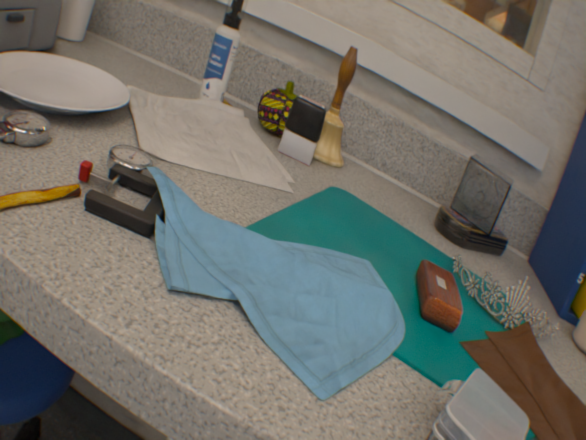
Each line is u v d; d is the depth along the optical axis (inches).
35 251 10.72
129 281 11.55
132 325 10.27
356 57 27.74
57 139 16.52
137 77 28.61
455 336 15.97
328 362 12.06
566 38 26.92
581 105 27.75
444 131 31.00
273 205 19.68
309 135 26.08
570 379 16.93
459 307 15.89
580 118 28.00
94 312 10.02
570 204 25.83
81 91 21.33
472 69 29.42
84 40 32.40
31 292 10.07
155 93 26.99
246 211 18.09
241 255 14.58
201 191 17.95
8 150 14.19
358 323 13.91
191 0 32.98
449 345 15.23
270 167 23.09
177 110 25.08
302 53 32.10
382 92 31.43
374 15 30.22
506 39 28.19
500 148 30.22
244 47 32.23
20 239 10.80
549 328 18.26
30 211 11.99
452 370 13.91
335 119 28.64
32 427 39.49
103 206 13.23
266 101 28.53
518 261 29.27
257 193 20.08
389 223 23.59
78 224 12.59
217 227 15.12
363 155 32.12
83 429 46.67
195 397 9.48
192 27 32.73
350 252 18.50
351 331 13.67
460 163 30.53
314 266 14.79
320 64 32.00
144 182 15.49
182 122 23.62
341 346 12.93
